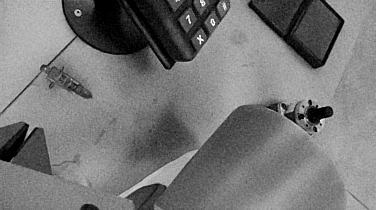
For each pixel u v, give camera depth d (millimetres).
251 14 416
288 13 440
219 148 212
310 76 435
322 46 437
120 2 247
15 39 292
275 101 400
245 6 415
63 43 309
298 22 435
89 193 108
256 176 191
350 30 492
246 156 199
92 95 309
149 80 337
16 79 285
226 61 383
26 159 141
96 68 317
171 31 251
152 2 235
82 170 291
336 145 1709
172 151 330
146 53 343
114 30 327
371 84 1939
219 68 377
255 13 419
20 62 289
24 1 303
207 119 355
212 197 190
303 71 432
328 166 195
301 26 429
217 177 197
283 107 354
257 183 190
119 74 325
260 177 191
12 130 161
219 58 380
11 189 94
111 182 299
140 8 246
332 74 454
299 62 432
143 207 233
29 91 287
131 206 112
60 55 306
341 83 1832
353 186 1694
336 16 467
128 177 306
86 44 318
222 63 380
